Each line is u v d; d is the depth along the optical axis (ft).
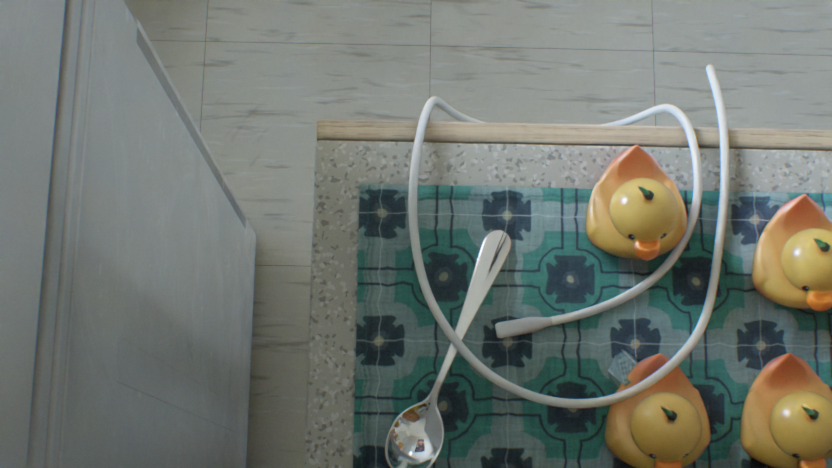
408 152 2.162
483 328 2.095
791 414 1.939
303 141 5.227
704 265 2.129
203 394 3.821
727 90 5.333
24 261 2.026
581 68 5.335
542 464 2.047
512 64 5.330
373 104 5.272
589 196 2.151
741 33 5.393
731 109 5.314
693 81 5.337
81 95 2.359
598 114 5.292
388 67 5.311
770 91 5.338
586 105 5.299
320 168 2.151
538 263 2.122
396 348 2.083
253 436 4.955
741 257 2.134
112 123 2.606
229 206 4.310
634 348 2.091
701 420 2.017
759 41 5.387
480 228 2.133
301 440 4.957
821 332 2.109
